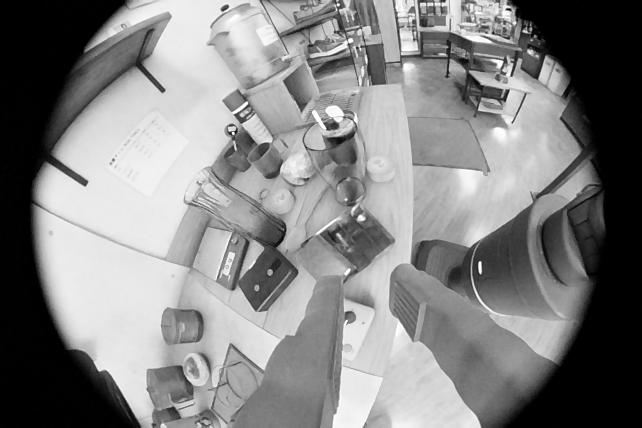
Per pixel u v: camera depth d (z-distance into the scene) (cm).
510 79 73.6
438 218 98.4
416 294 7.6
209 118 43.2
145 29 9.8
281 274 27.2
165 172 33.8
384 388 61.1
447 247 72.3
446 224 94.3
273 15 50.4
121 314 20.5
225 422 16.1
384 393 59.3
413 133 139.8
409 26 181.7
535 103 88.6
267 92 41.0
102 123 15.7
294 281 29.1
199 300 34.9
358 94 52.5
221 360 25.0
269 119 51.5
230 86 46.6
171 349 30.1
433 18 144.1
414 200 111.2
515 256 19.3
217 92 42.8
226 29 23.7
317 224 33.1
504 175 86.5
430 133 132.4
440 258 71.3
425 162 120.9
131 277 25.0
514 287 18.4
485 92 114.2
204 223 46.6
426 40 194.7
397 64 237.1
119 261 22.6
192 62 30.9
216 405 18.9
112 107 16.7
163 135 31.1
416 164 123.3
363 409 14.2
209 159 46.7
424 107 152.9
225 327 28.8
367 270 25.5
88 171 15.3
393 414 49.3
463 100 136.1
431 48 205.7
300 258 23.7
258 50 31.8
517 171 81.5
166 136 31.9
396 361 68.0
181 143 36.5
